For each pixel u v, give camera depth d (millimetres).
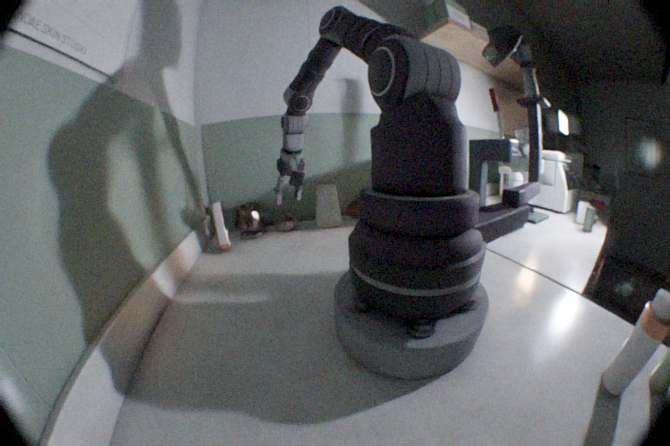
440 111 129
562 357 102
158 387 119
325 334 215
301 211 646
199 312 244
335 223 585
